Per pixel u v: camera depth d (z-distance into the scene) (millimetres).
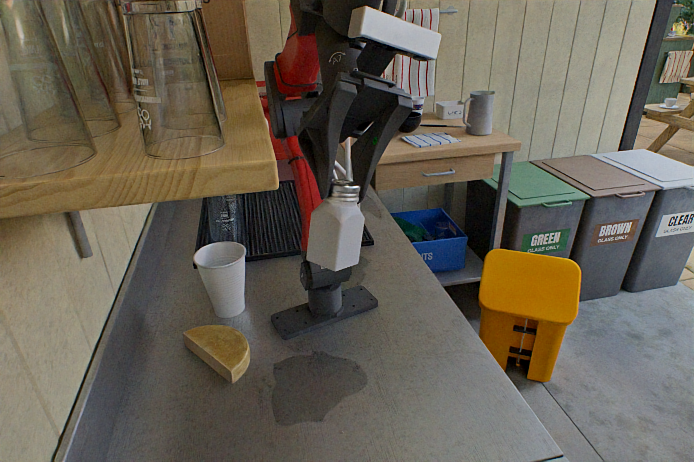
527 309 1723
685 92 6808
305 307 868
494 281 1792
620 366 1942
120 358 705
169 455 605
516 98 2379
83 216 671
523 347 1863
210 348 744
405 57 2068
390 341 793
